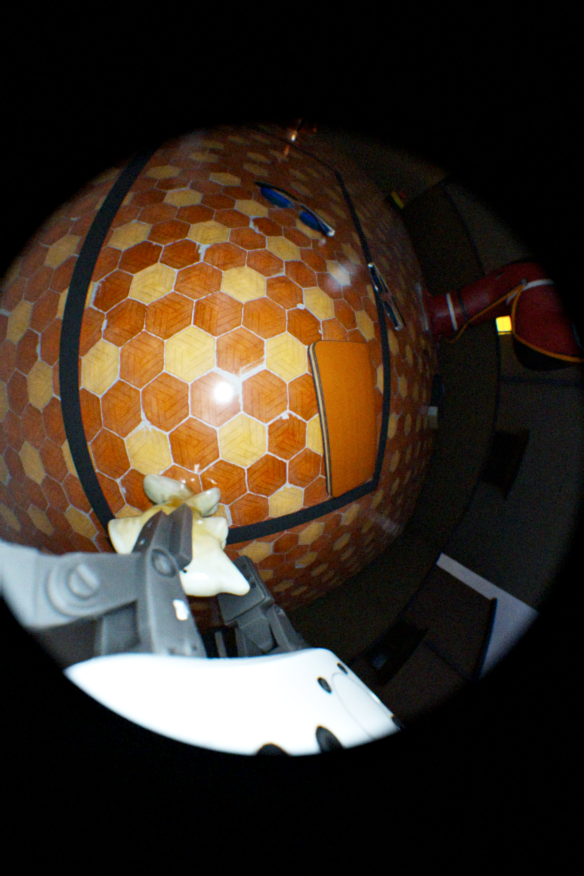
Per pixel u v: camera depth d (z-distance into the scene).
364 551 0.363
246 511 0.161
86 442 0.078
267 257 0.102
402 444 0.285
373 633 0.817
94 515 0.086
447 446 1.819
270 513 0.174
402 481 0.339
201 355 0.111
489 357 0.822
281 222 0.086
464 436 1.484
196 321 0.101
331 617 1.226
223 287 0.099
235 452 0.142
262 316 0.122
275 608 0.052
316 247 0.114
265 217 0.078
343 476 0.183
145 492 0.103
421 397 0.303
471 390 1.253
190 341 0.104
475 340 0.944
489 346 0.765
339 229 0.113
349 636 0.881
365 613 1.147
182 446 0.122
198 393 0.118
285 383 0.147
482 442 1.167
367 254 0.146
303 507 0.193
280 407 0.150
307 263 0.119
